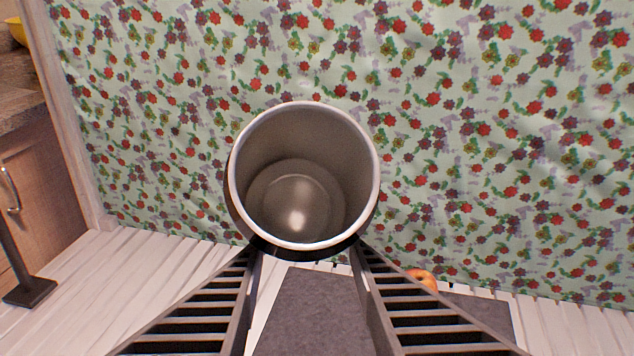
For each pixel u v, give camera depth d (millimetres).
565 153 565
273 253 159
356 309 660
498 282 697
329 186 268
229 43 609
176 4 600
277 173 267
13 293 670
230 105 659
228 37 605
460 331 115
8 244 625
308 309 660
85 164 787
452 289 723
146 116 710
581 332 625
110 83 696
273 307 663
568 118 542
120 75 683
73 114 740
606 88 513
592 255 630
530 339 614
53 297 680
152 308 663
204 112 677
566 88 525
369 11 540
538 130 560
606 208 588
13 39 1502
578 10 481
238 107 657
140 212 829
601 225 603
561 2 481
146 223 840
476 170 610
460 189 631
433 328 117
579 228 614
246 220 146
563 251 639
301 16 564
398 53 557
